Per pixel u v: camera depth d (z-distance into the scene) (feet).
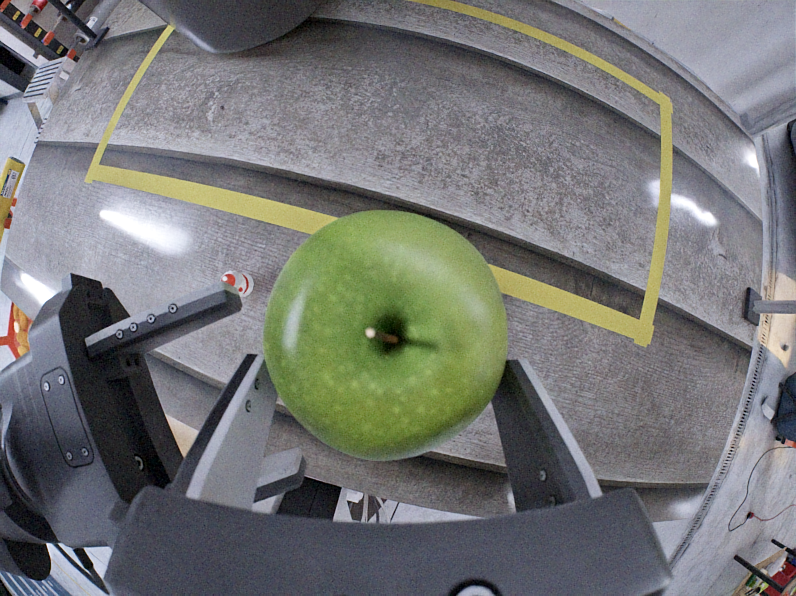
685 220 1.267
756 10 0.459
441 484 1.236
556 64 1.262
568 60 1.264
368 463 1.232
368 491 1.231
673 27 1.057
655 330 1.257
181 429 3.786
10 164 1.777
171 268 1.225
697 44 1.050
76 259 1.214
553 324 1.249
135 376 0.361
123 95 1.223
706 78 1.252
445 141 1.248
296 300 0.266
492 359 0.279
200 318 0.322
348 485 1.230
